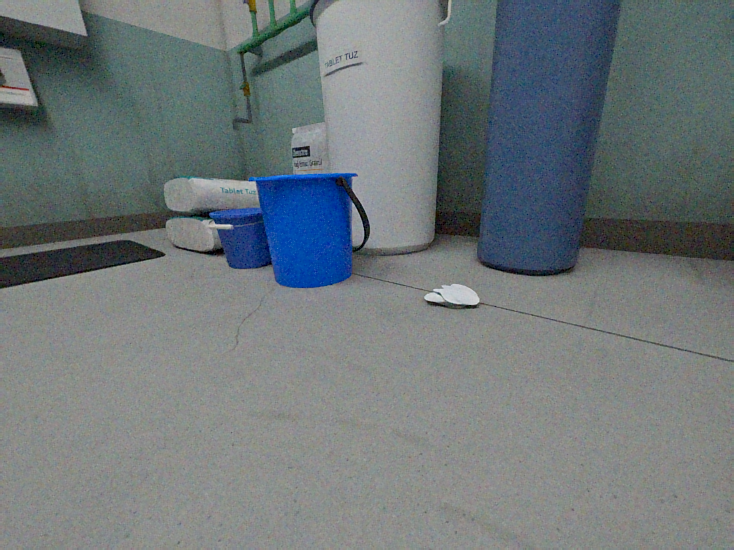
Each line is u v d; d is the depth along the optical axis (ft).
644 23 2.615
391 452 0.956
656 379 1.230
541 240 2.371
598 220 3.173
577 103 2.070
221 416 1.132
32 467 0.957
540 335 1.592
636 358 1.369
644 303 1.909
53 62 4.707
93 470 0.938
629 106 2.806
